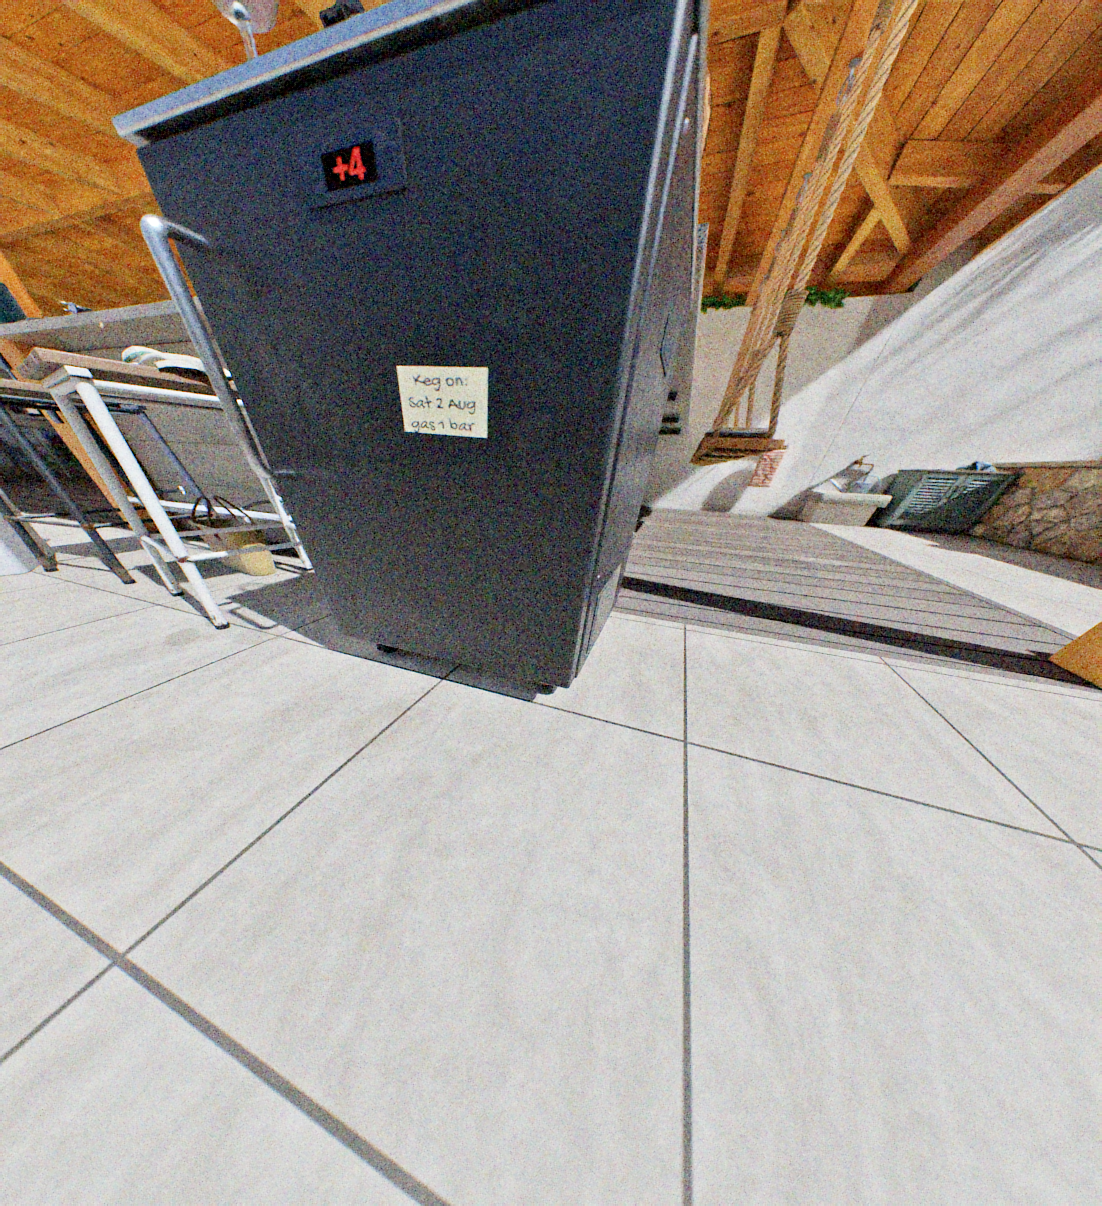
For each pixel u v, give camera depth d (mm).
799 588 1267
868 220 2012
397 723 531
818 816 417
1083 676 741
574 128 207
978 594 1295
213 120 269
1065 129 1258
